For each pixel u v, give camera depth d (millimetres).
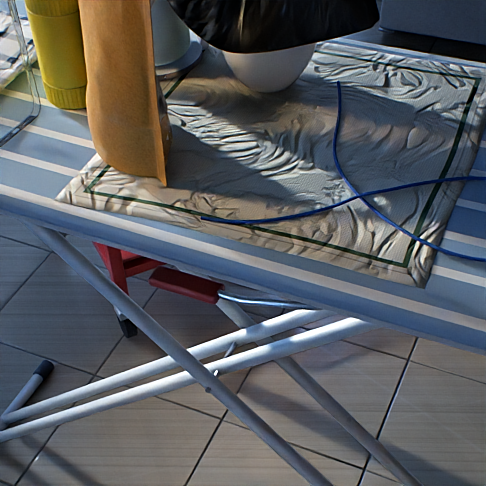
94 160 737
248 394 1653
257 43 717
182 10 735
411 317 605
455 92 790
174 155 739
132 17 600
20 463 1560
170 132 708
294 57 756
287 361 1113
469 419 1597
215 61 843
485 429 1581
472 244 648
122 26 614
